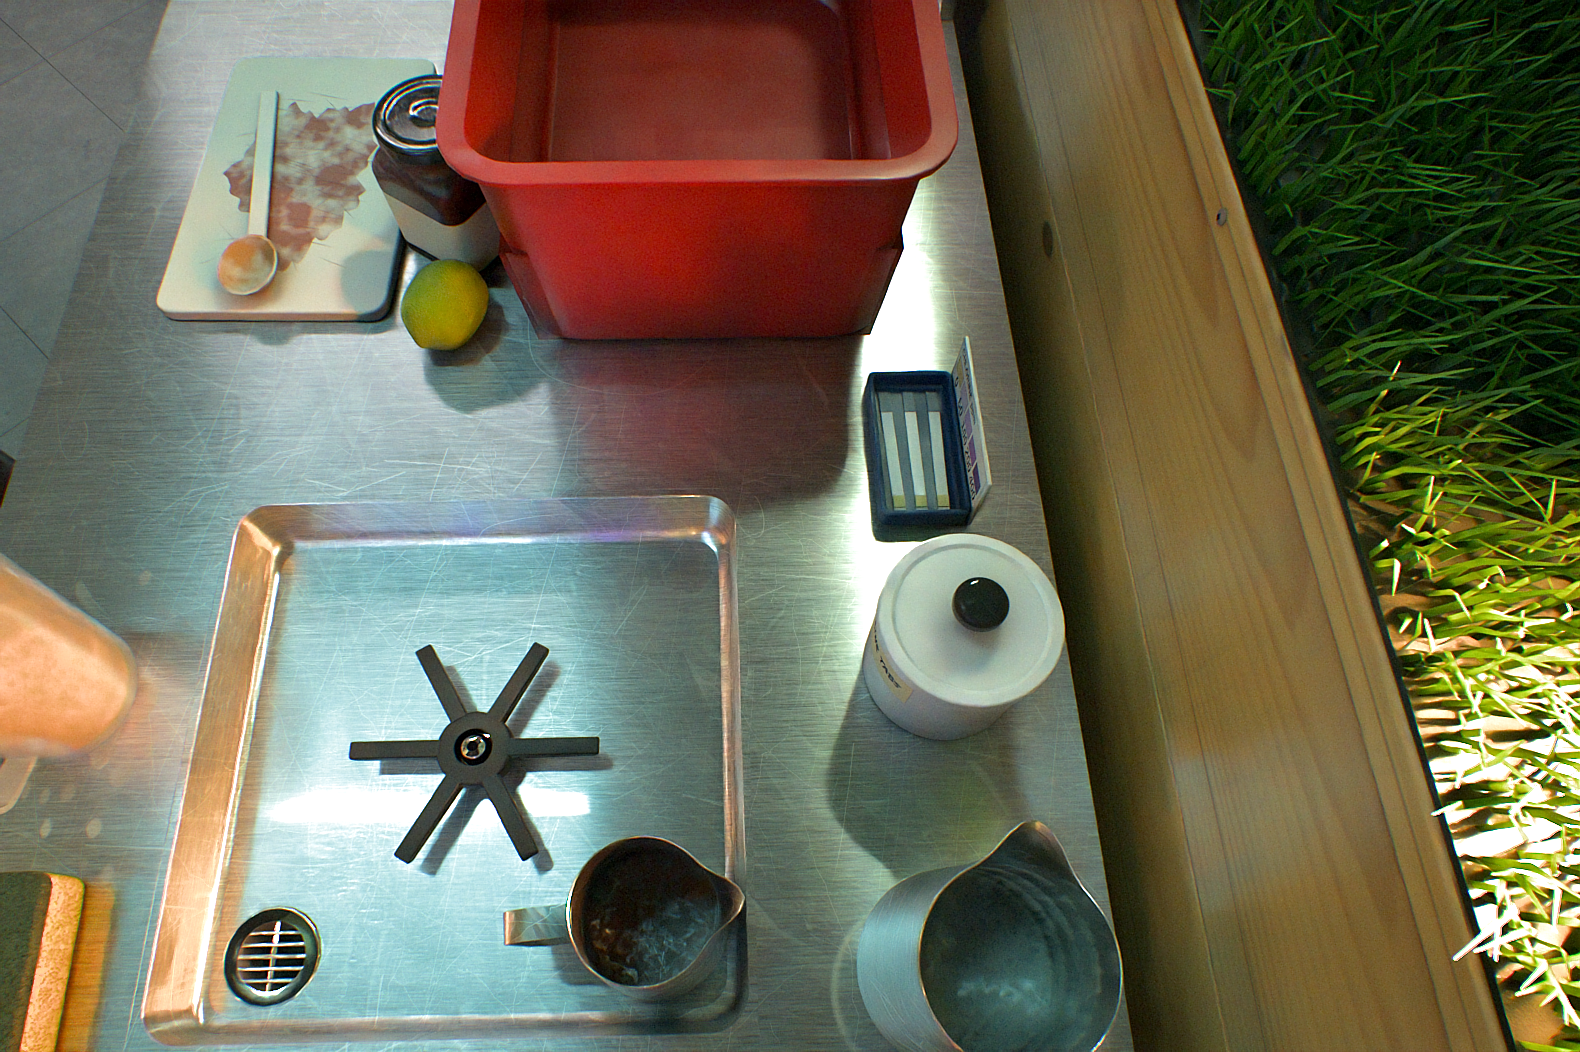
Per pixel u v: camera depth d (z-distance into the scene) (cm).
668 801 51.0
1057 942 41.6
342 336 57.8
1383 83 35.0
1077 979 38.9
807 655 50.2
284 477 53.8
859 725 48.7
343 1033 45.2
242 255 58.2
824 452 55.1
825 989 43.7
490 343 57.8
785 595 51.5
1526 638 27.2
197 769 47.9
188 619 50.2
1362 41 36.2
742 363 57.5
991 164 69.2
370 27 69.0
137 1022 42.5
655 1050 42.5
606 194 45.4
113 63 187.4
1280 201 32.2
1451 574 27.5
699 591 55.9
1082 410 53.3
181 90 66.0
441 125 44.5
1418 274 30.4
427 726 52.3
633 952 47.7
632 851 48.2
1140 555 46.1
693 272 51.4
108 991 42.9
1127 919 48.6
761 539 52.8
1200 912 41.1
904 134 50.2
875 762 48.0
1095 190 50.3
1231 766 38.1
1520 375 31.2
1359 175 31.3
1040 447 60.4
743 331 57.0
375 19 69.3
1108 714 50.6
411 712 52.6
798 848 46.2
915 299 59.8
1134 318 46.1
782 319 56.0
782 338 58.3
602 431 55.4
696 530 57.1
